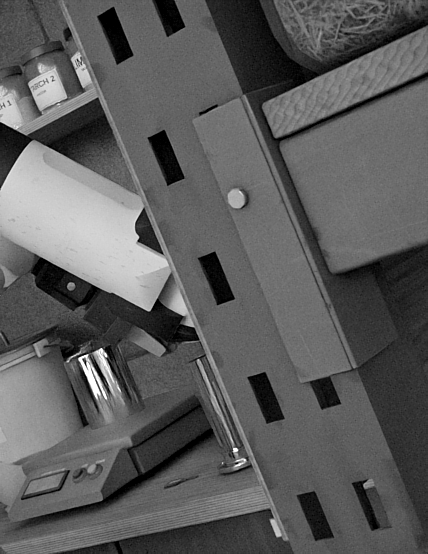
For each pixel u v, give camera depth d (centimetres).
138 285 106.3
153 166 70.5
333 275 66.8
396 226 63.4
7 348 214.1
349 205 64.6
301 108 64.3
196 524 152.9
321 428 69.1
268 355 69.7
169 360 229.7
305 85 63.9
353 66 62.0
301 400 69.3
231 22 66.9
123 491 175.1
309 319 66.9
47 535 168.5
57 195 105.2
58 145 230.3
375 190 63.5
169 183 73.1
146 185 71.2
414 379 71.0
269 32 69.7
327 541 71.0
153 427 177.1
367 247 64.7
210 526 157.3
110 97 70.9
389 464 67.2
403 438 68.3
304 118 64.4
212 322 71.3
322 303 66.2
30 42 227.1
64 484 175.9
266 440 71.5
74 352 242.8
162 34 67.7
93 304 172.9
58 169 106.4
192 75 67.3
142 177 71.2
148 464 175.9
